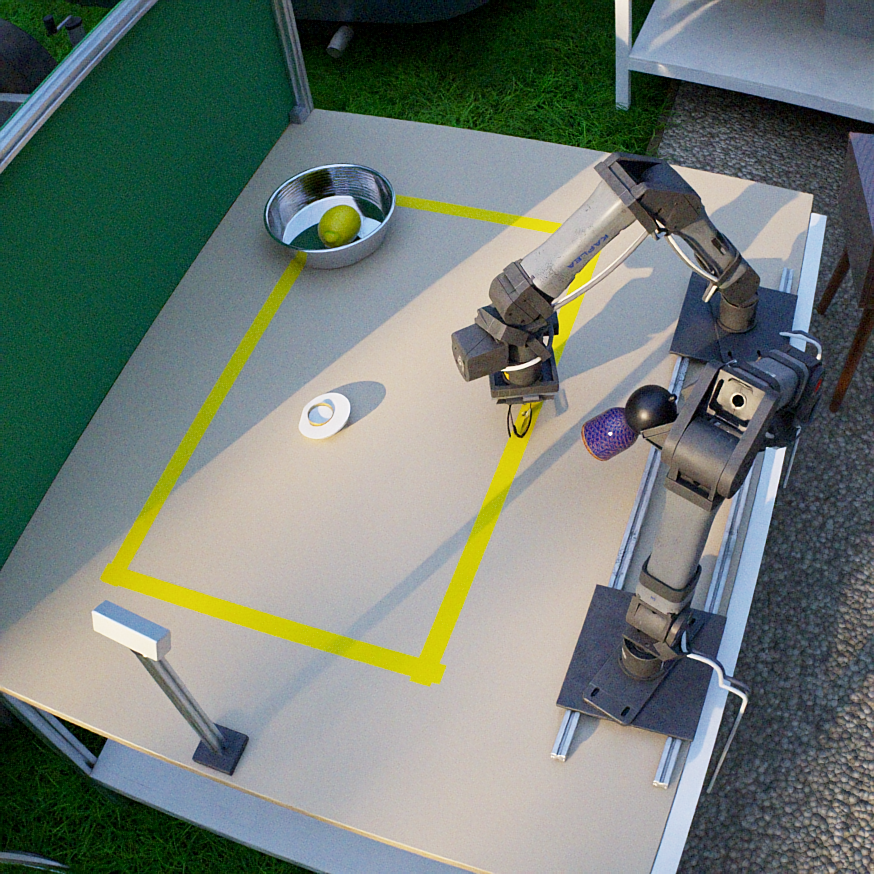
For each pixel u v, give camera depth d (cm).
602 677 139.9
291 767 140.7
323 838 182.2
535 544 156.9
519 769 137.4
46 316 161.3
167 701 148.0
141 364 185.7
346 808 136.6
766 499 157.2
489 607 151.8
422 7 306.4
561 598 151.4
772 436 133.8
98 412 180.4
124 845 203.2
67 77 145.8
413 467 167.0
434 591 154.2
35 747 220.5
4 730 223.2
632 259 187.8
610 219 139.9
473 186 203.1
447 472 165.8
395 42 354.8
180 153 185.5
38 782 212.1
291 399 177.3
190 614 155.9
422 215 199.7
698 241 150.3
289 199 200.8
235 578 158.8
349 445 170.7
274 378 180.4
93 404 179.5
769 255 185.4
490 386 160.5
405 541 159.5
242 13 191.4
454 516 161.1
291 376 180.2
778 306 174.9
